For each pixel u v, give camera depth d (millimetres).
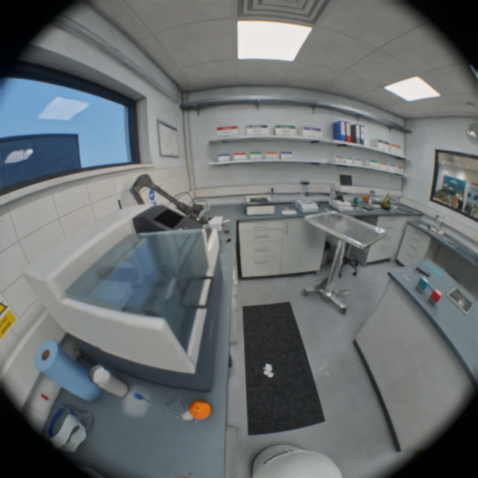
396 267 1905
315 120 1795
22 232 208
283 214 1756
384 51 430
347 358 973
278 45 772
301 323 1436
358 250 2239
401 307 634
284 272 2061
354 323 1286
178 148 1667
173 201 1018
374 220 1824
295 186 2154
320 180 2156
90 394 202
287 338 1296
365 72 846
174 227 537
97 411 174
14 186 188
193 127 1854
